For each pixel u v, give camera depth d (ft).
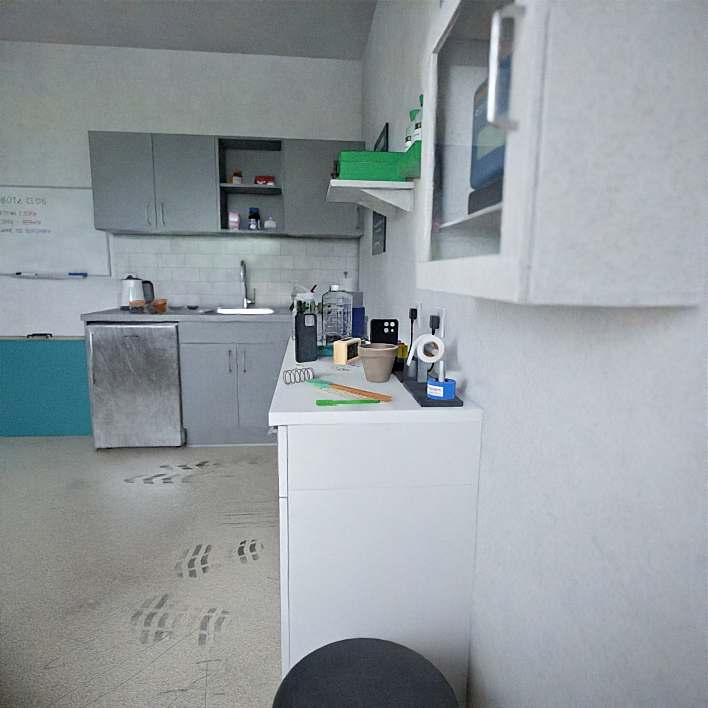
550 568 2.630
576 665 2.377
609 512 2.113
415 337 5.907
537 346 2.771
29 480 9.043
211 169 10.595
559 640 2.538
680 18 1.448
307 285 12.208
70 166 11.277
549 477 2.638
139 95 11.174
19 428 11.348
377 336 4.809
